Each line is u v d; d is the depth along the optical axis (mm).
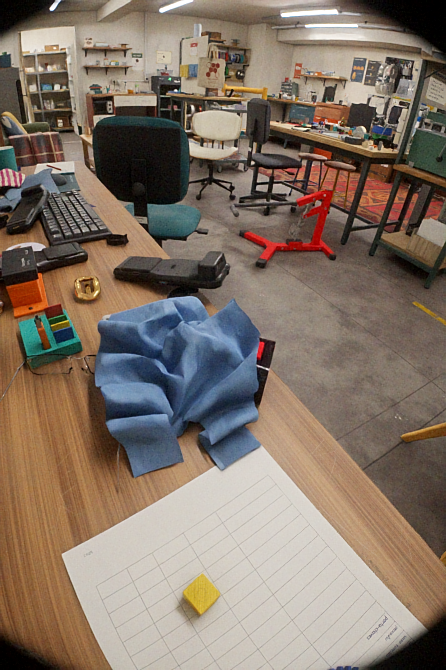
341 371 1475
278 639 205
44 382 381
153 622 211
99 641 197
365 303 1942
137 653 193
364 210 3408
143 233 734
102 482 293
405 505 997
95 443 324
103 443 325
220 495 290
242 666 191
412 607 218
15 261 479
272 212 3116
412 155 2021
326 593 230
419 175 1931
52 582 225
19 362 403
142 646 198
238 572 242
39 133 2770
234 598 227
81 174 1125
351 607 221
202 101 3897
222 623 213
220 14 5002
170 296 535
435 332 1760
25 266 468
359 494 297
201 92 3914
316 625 212
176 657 194
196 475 305
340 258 2411
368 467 1106
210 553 252
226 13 4886
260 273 2146
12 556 235
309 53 5649
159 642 201
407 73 4158
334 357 1546
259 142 2726
